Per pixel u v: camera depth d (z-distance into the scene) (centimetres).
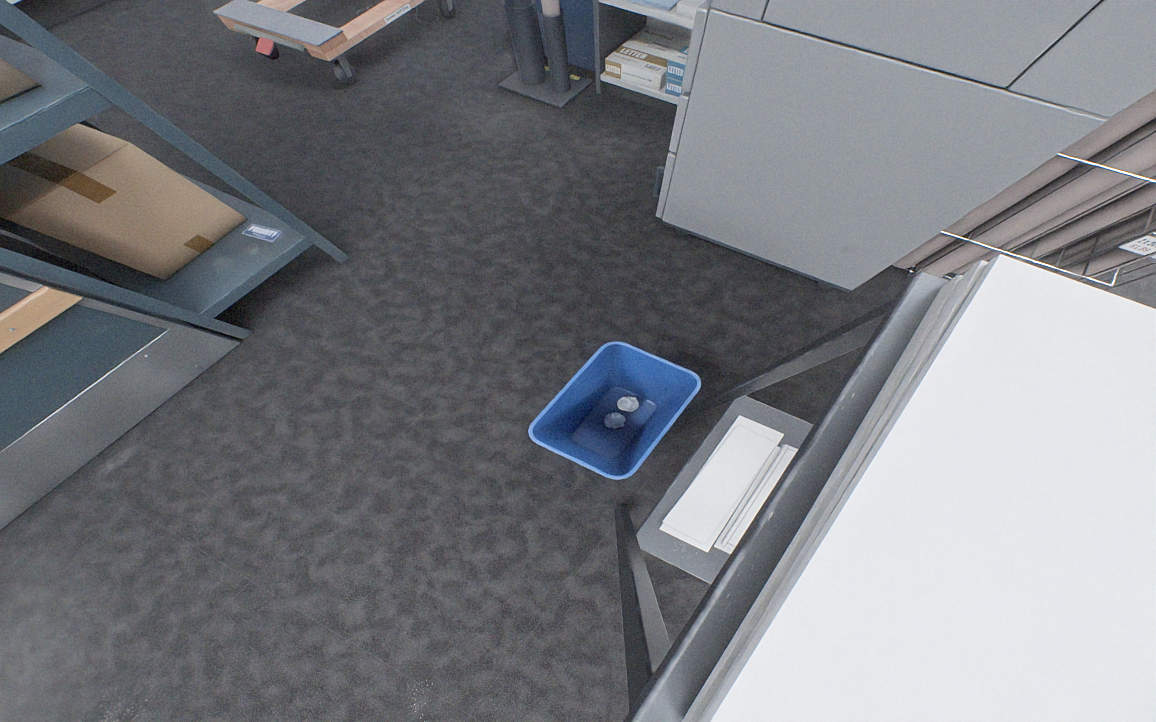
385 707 70.2
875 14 45.4
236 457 85.7
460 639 74.0
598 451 86.3
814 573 15.3
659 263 104.5
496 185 113.8
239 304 99.3
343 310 98.8
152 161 73.8
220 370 92.9
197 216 84.4
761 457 60.7
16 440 72.2
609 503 82.8
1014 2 39.9
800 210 77.5
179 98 125.9
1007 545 15.7
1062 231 79.7
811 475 19.9
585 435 87.5
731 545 55.6
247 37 137.1
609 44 115.4
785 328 97.8
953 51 45.4
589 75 131.2
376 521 81.3
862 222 73.7
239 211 93.9
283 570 77.9
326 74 130.5
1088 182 65.1
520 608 75.8
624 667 72.6
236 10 117.9
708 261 104.9
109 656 72.7
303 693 70.9
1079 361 18.5
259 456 85.8
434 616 75.3
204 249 89.2
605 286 101.9
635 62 115.5
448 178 114.6
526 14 107.1
